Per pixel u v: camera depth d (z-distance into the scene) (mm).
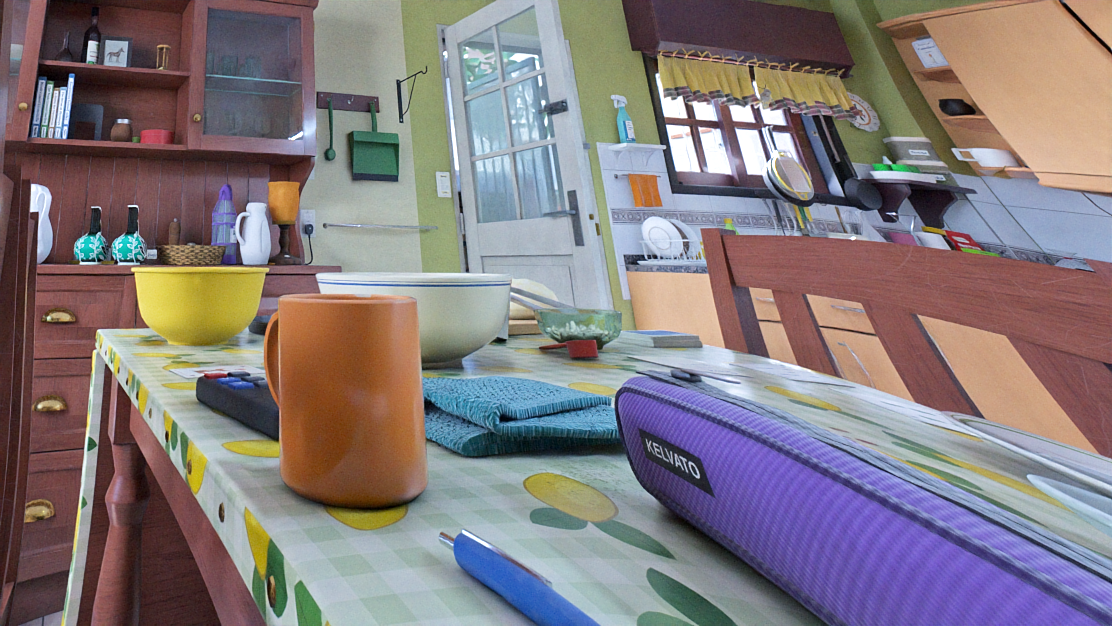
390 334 352
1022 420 2936
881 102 4260
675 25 3729
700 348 966
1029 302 879
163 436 530
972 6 3877
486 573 260
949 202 3921
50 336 2044
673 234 3114
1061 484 527
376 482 325
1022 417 2941
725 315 1111
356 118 3132
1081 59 3655
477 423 425
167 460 747
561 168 2556
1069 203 3893
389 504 325
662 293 3077
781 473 287
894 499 264
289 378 359
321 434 336
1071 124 3661
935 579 256
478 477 374
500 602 255
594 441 448
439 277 723
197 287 926
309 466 334
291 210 2502
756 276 1089
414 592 254
